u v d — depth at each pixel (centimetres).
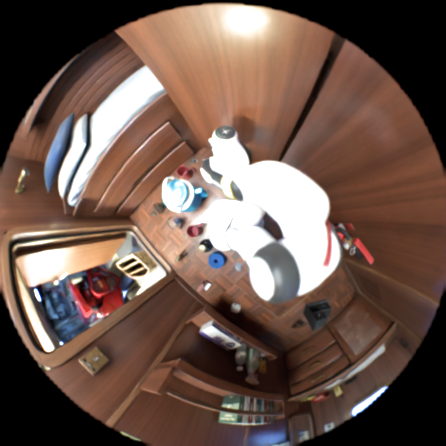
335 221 47.0
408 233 9.2
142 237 98.1
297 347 81.2
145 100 30.7
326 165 28.8
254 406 18.1
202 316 65.4
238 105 28.6
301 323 83.0
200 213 90.1
